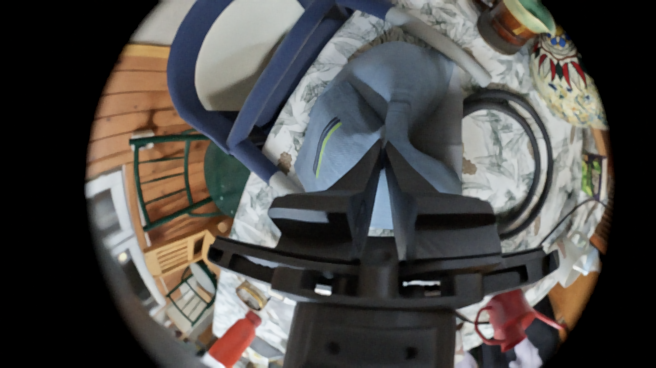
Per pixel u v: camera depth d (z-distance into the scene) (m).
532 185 0.203
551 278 0.223
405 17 0.171
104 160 0.226
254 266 0.071
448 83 0.205
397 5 0.183
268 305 0.441
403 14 0.169
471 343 0.326
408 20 0.171
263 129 0.321
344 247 0.062
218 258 0.077
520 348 0.308
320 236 0.065
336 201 0.054
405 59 0.143
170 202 0.779
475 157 0.227
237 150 0.275
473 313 0.299
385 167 0.115
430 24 0.185
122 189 0.373
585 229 0.168
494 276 0.054
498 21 0.111
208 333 1.396
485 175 0.229
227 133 0.287
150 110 0.403
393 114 0.109
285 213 0.057
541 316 0.179
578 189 0.168
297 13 0.287
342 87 0.189
